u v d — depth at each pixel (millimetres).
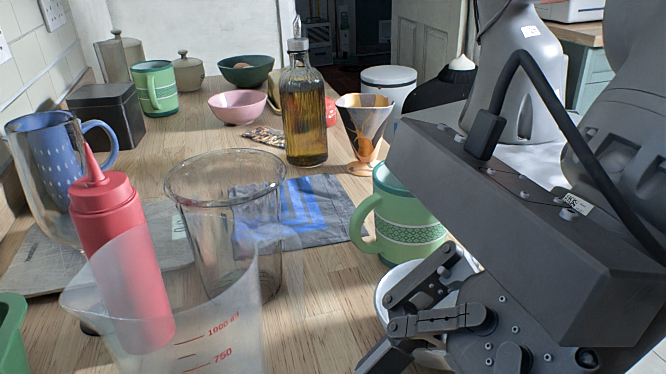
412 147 204
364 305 478
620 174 182
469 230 163
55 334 460
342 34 5055
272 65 1192
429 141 193
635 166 176
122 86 878
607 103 199
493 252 150
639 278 119
